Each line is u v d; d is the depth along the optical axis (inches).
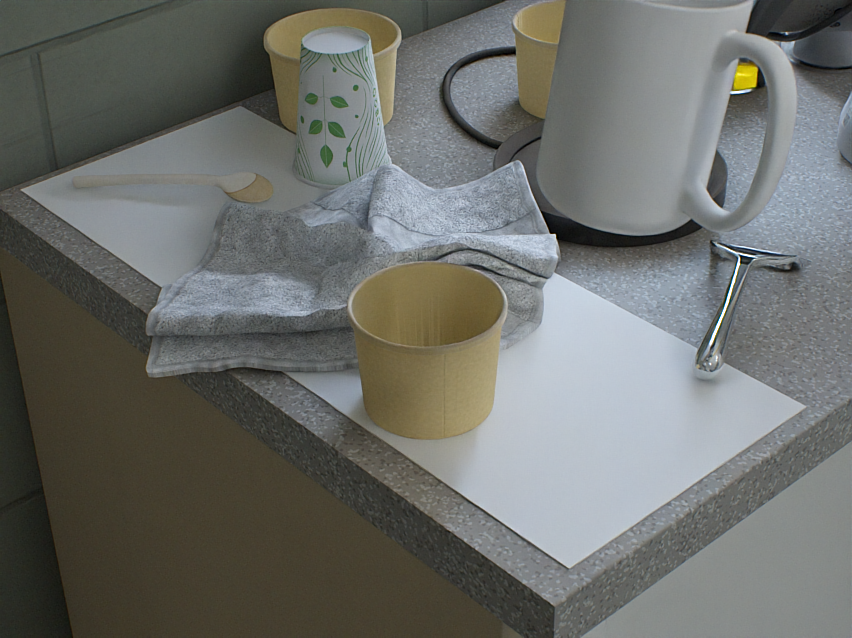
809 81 53.85
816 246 44.63
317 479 38.48
